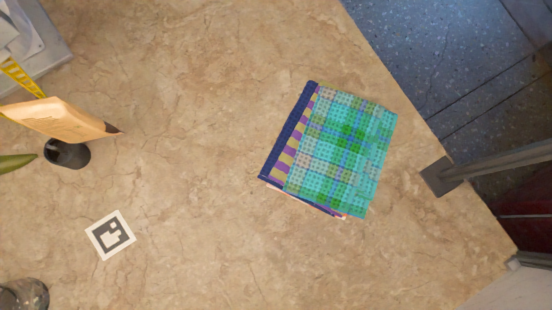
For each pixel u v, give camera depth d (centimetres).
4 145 80.8
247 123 82.8
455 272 79.9
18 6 82.3
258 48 85.1
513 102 175.7
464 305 78.0
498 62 177.9
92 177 80.4
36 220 78.9
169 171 81.0
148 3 85.7
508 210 151.5
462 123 173.7
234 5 86.2
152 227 79.4
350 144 80.0
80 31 84.4
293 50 85.2
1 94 80.7
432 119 173.6
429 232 80.8
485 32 179.7
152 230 79.3
